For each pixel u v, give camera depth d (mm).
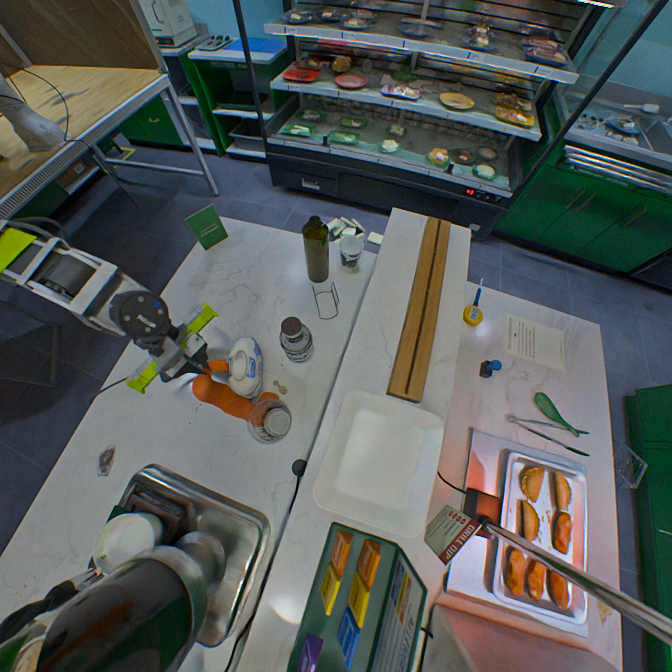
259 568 489
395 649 247
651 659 923
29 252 288
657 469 1126
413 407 415
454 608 460
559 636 436
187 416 614
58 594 281
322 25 1225
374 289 534
